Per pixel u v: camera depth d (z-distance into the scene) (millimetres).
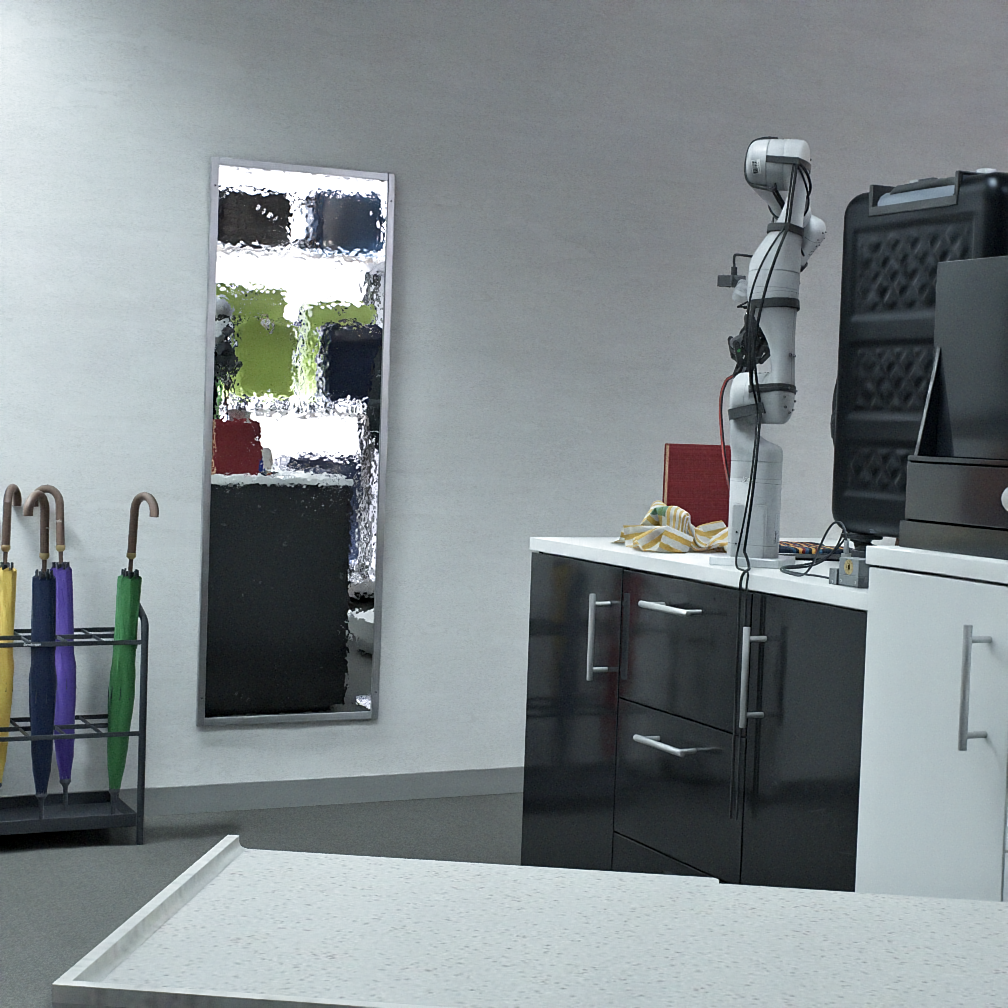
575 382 5608
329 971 1434
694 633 3244
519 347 5520
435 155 5366
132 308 5009
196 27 5039
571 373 5601
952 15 6138
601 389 5649
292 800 5280
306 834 4943
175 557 5102
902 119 6075
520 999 1381
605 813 3536
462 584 5485
